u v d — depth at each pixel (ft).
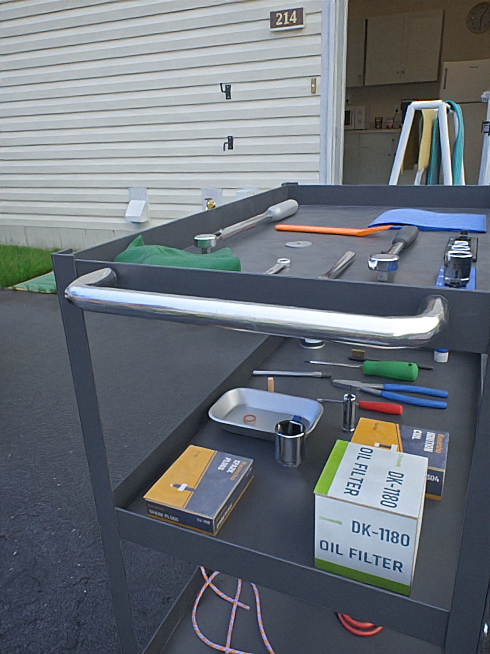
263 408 2.941
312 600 1.761
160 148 12.324
